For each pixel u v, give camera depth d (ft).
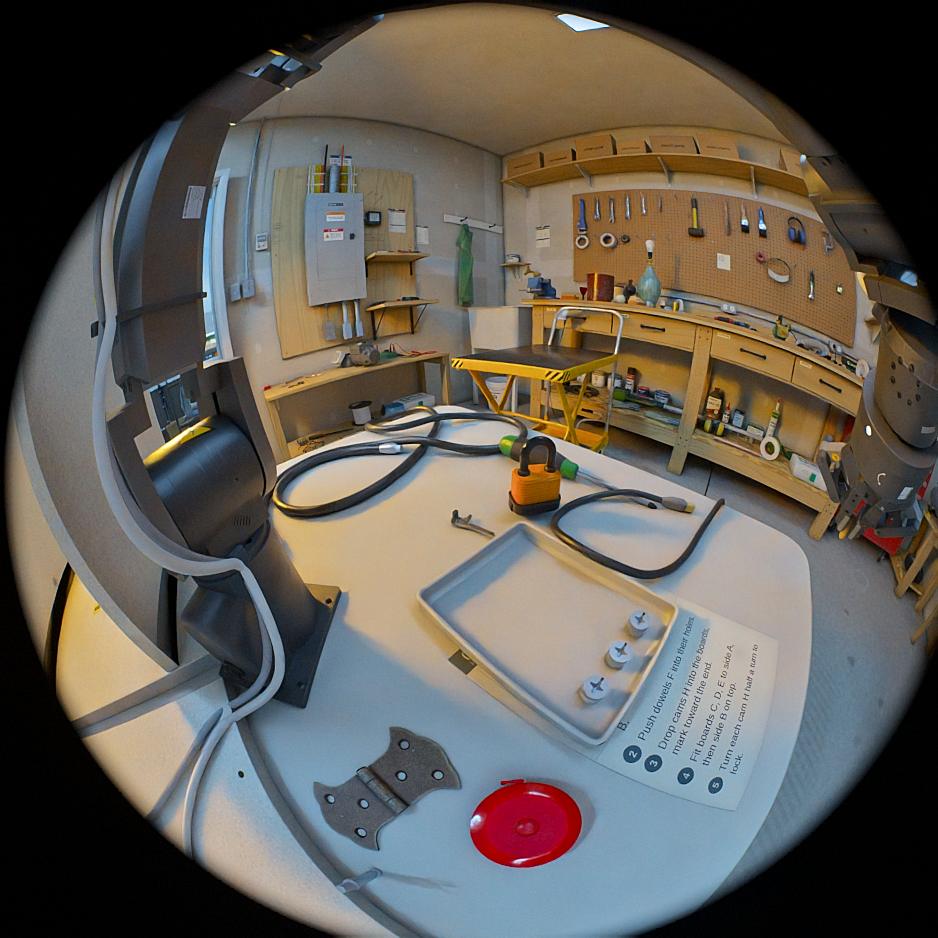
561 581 0.679
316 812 0.203
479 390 9.100
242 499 0.383
